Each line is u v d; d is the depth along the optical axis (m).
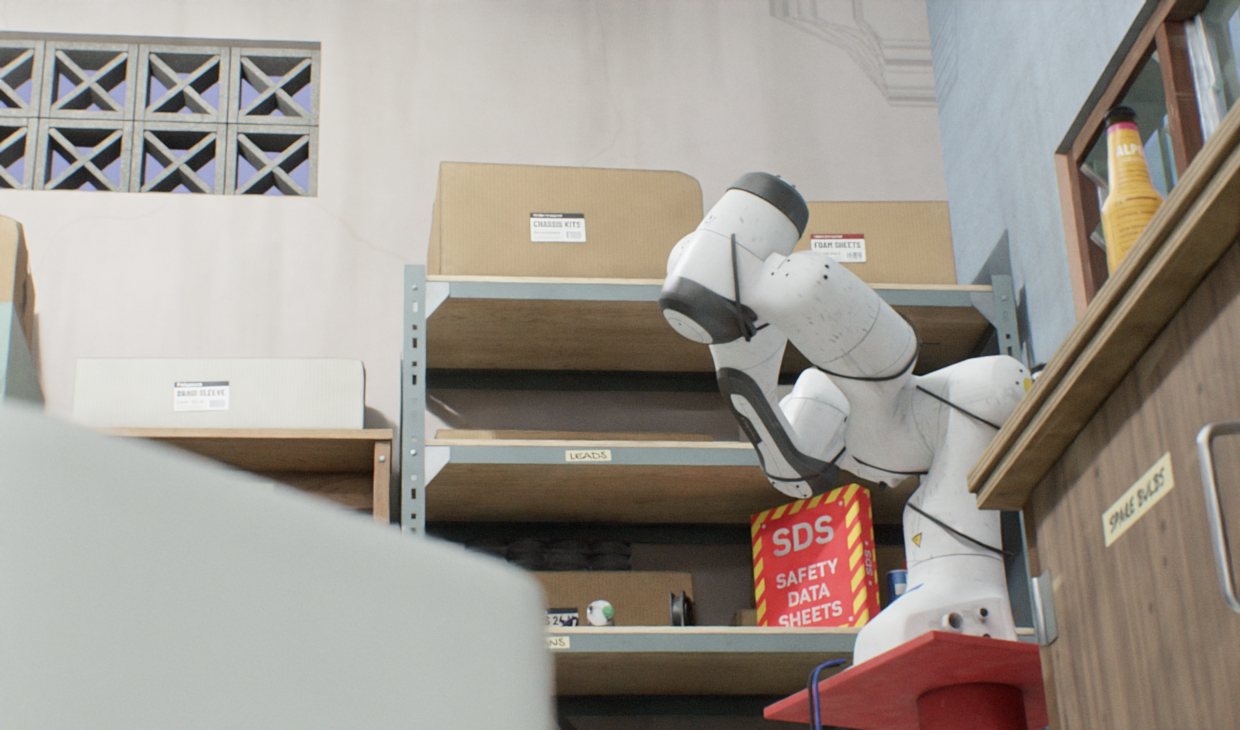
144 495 0.482
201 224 4.825
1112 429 1.768
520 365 4.690
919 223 4.499
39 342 4.664
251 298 4.762
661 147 5.037
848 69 5.184
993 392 2.501
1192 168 1.507
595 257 4.383
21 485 0.458
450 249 4.344
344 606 0.521
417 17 5.117
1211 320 1.565
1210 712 1.558
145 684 0.465
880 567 4.472
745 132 5.079
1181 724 1.613
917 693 2.440
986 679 2.395
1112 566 1.764
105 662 0.459
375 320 4.771
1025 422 1.891
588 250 4.388
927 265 4.458
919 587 2.464
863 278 4.437
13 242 4.287
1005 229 4.590
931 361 4.742
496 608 0.565
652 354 4.659
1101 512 1.792
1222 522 1.445
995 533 2.505
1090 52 4.069
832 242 4.467
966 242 4.888
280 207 4.864
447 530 4.563
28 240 4.764
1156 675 1.664
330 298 4.782
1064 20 4.225
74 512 0.465
